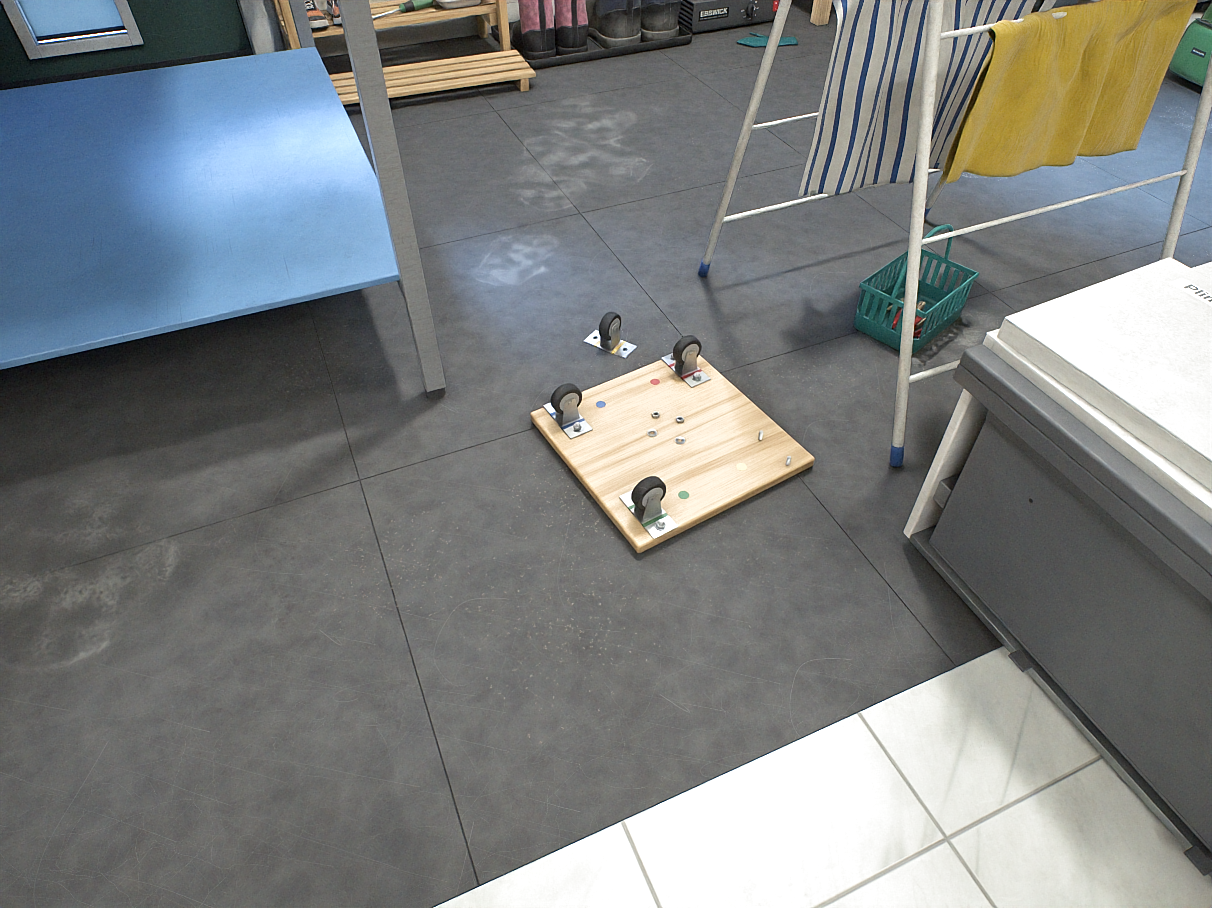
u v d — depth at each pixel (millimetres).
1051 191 1804
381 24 2215
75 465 1211
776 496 1159
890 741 898
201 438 1252
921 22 1181
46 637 1000
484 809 848
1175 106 2133
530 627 1006
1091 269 1577
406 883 798
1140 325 807
